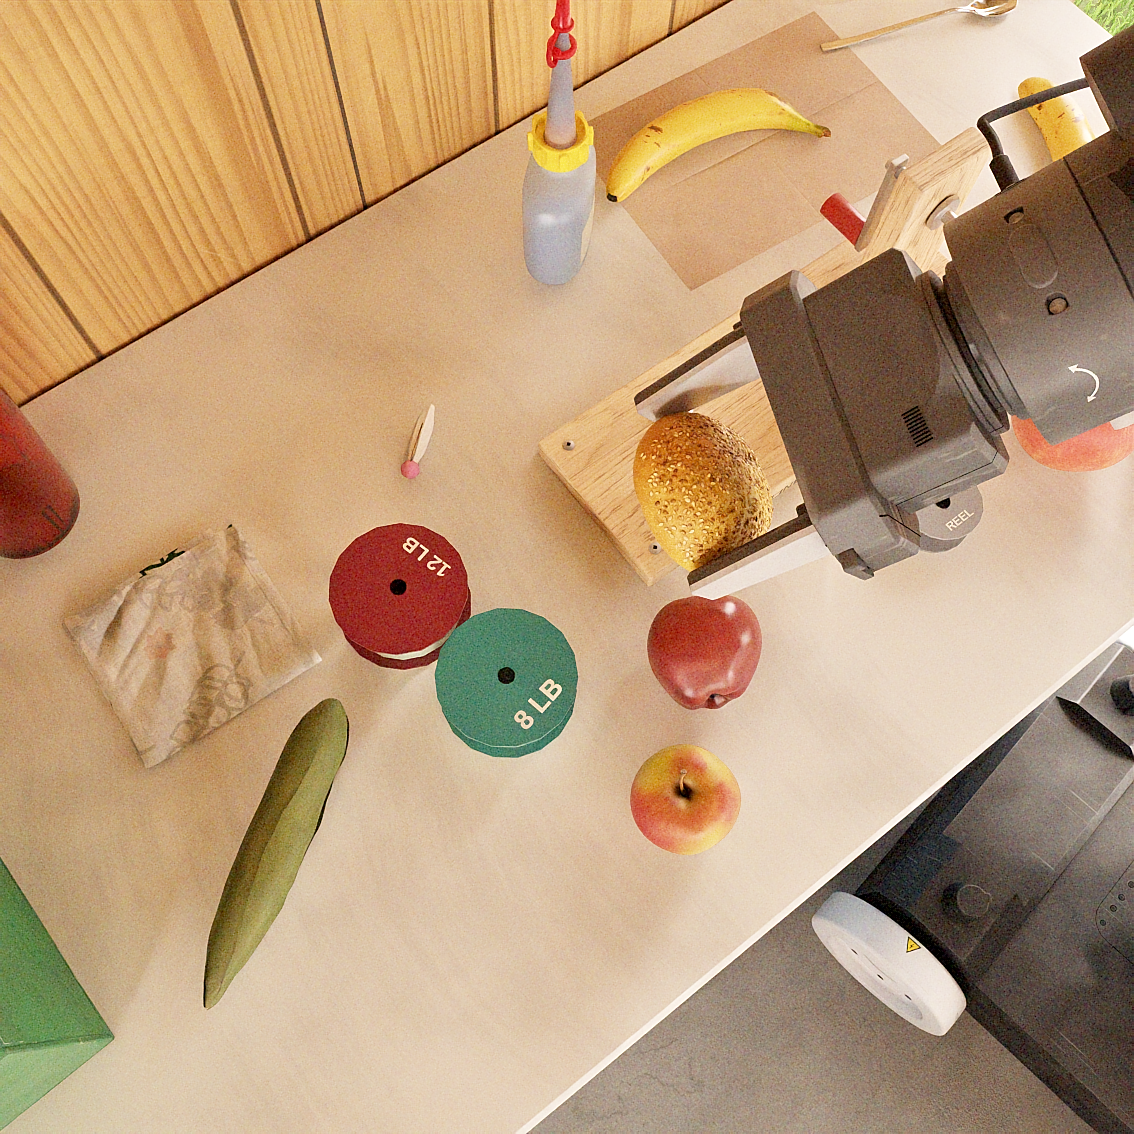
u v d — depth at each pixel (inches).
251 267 30.03
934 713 25.74
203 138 25.51
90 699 25.56
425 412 28.01
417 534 25.75
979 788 52.16
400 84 28.13
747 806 24.88
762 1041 54.91
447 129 30.63
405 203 30.91
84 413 28.31
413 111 29.21
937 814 52.55
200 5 22.75
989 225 13.79
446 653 24.71
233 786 24.87
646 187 31.23
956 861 50.10
